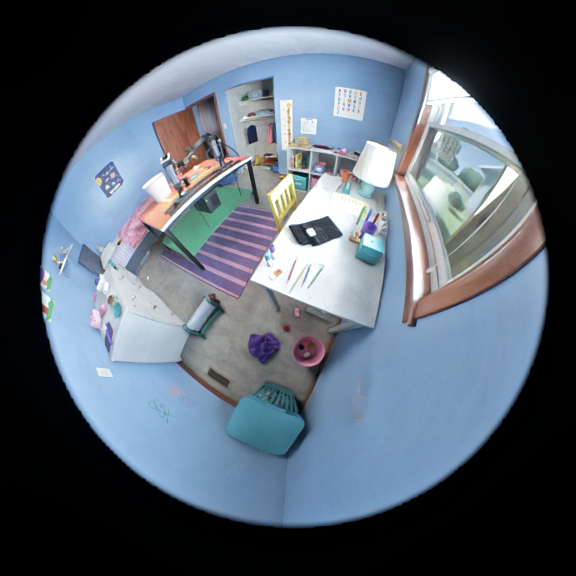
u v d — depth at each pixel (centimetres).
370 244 59.6
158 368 67.9
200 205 152.6
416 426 10.3
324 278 65.0
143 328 59.9
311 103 95.6
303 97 88.3
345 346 80.7
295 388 101.1
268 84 91.5
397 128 69.8
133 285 84.9
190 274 148.1
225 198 175.5
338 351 88.6
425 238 43.7
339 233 73.1
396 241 62.4
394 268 57.3
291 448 48.4
